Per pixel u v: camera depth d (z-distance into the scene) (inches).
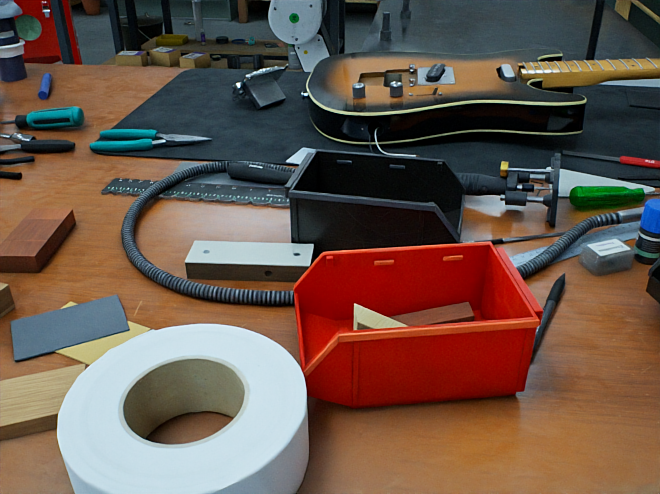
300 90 44.42
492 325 17.61
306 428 16.45
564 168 33.20
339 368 17.89
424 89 37.20
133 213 28.33
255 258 24.62
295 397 16.41
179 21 203.45
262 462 14.65
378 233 24.72
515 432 18.16
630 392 19.47
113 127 38.57
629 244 26.91
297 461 15.99
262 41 149.71
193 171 32.14
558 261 25.81
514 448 17.67
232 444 15.11
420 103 35.17
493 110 35.04
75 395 16.47
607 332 21.94
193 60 126.65
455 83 37.75
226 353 17.85
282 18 75.96
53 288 24.35
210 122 39.17
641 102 41.79
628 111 40.63
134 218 28.15
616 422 18.44
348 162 27.83
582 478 16.78
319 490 16.53
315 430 18.28
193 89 44.78
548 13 76.96
